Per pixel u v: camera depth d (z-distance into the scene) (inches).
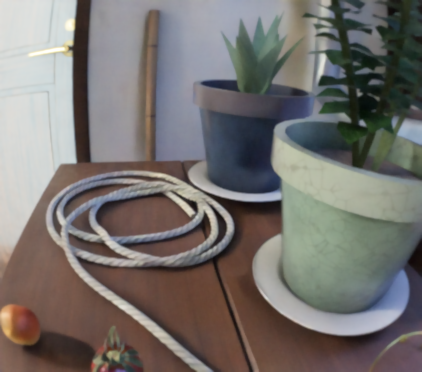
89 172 19.69
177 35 29.04
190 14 28.38
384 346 8.20
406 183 6.27
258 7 29.19
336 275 8.40
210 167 17.52
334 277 8.47
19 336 6.77
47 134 36.27
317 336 8.99
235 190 16.95
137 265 11.62
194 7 28.14
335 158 10.40
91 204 15.03
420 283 11.00
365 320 8.62
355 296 8.58
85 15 25.90
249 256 12.89
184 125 32.94
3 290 9.31
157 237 13.36
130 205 16.16
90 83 29.21
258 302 10.46
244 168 16.08
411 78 5.48
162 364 7.86
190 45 29.70
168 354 8.23
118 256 12.27
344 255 7.95
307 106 15.01
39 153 36.96
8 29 29.17
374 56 5.87
